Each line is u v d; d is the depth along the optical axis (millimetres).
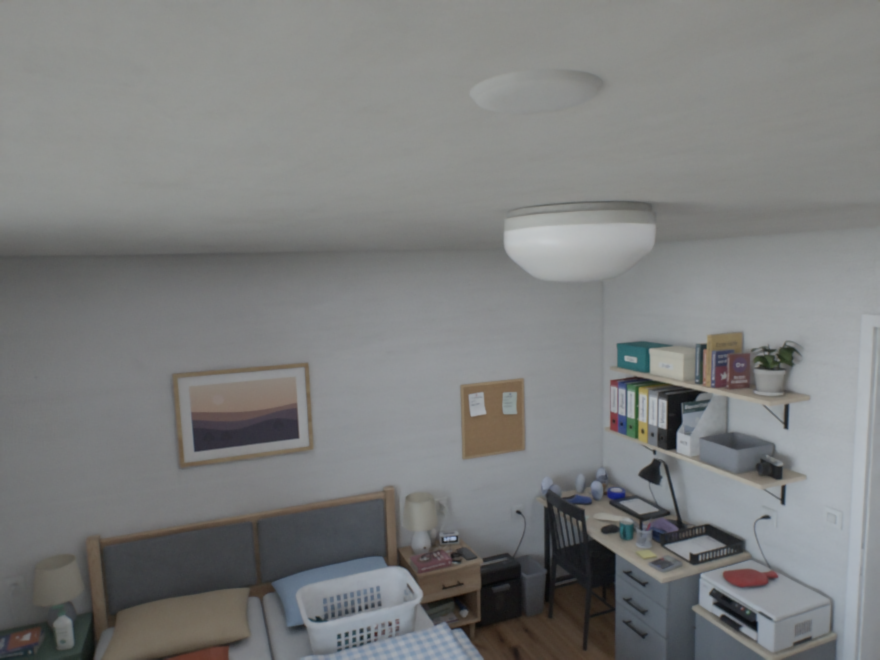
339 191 905
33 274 2972
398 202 1076
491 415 3998
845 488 2721
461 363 3890
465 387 3906
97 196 881
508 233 1274
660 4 282
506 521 4139
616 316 4127
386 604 3110
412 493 3790
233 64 345
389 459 3771
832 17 303
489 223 1658
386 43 320
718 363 3069
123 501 3227
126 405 3186
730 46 340
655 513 3714
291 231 1741
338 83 386
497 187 913
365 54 335
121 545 3154
